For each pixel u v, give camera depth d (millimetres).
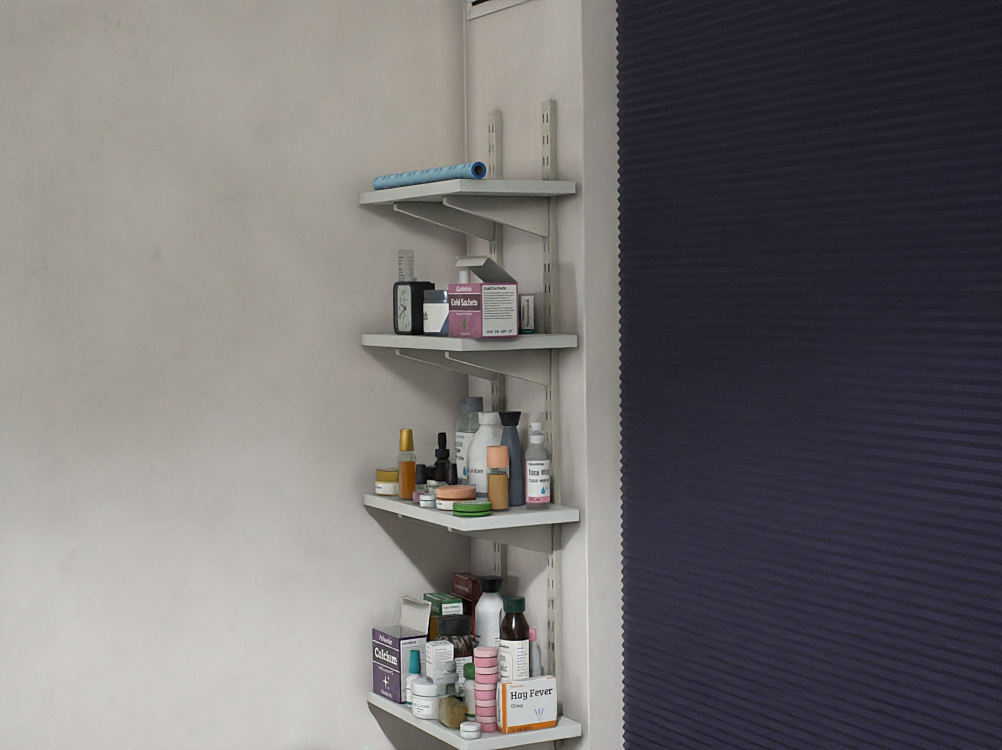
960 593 1850
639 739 2444
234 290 2605
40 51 2452
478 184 2373
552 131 2515
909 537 1918
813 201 2044
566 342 2451
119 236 2518
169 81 2544
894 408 1929
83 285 2496
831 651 2046
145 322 2542
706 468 2271
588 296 2468
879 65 1929
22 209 2450
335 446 2695
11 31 2432
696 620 2299
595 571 2493
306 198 2655
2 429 2449
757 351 2160
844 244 1996
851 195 1985
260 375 2631
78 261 2491
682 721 2340
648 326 2385
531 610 2642
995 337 1787
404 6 2720
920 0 1869
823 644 2060
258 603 2645
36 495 2476
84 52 2482
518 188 2403
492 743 2420
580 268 2471
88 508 2513
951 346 1849
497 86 2678
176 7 2544
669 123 2314
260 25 2608
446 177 2425
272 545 2652
